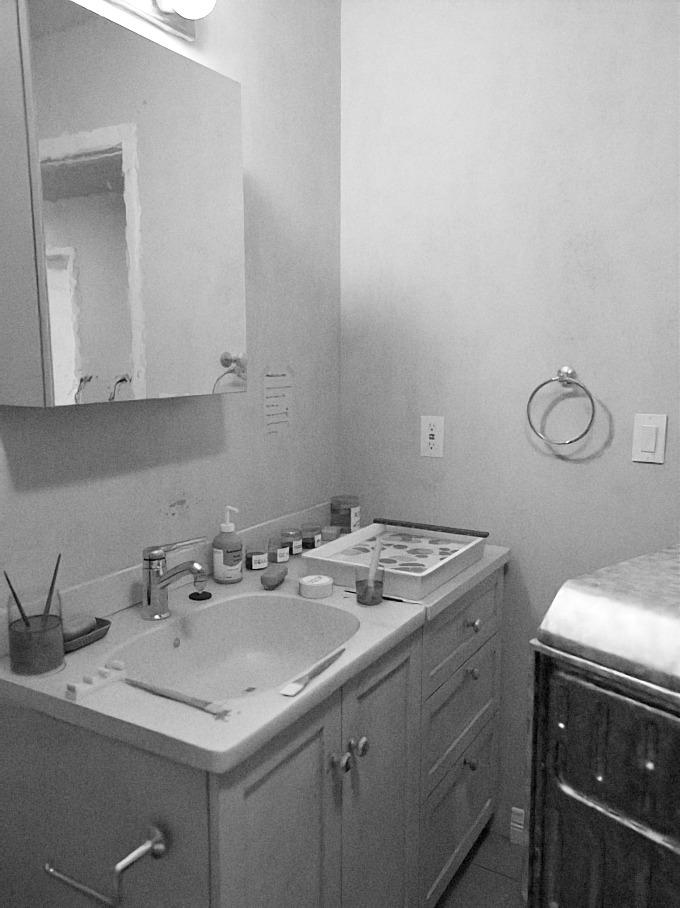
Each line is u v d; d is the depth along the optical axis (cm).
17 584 132.9
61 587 141.1
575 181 182.4
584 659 119.2
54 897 122.1
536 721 130.2
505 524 202.3
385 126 205.6
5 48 113.8
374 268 212.5
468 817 192.7
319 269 208.5
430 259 203.7
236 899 106.2
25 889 125.9
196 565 140.9
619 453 185.1
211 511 176.5
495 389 199.0
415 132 201.4
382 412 217.0
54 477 137.7
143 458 156.4
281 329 195.1
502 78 188.3
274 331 192.5
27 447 132.4
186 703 112.5
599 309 183.2
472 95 192.5
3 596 130.7
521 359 194.4
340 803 130.7
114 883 100.5
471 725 187.4
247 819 108.4
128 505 153.8
